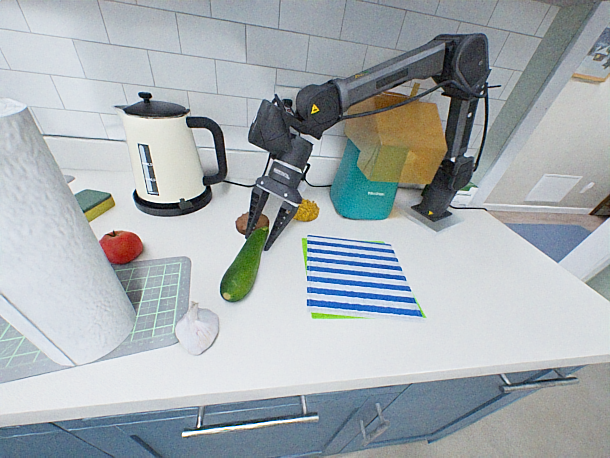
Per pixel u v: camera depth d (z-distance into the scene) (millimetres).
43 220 194
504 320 424
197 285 402
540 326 423
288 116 379
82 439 413
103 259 267
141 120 439
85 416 276
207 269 433
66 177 616
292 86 630
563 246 2387
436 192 627
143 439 476
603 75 2038
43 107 583
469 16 579
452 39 385
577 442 1054
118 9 496
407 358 346
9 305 208
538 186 2744
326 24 554
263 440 611
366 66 617
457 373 355
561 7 598
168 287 389
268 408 431
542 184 2731
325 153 750
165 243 473
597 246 1384
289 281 434
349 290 432
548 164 2573
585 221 2955
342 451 826
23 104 184
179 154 496
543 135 2344
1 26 490
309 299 405
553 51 658
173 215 541
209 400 295
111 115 612
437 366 342
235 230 533
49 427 355
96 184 613
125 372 288
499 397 631
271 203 646
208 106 628
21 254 190
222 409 403
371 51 598
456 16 576
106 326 282
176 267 424
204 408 357
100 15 498
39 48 517
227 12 520
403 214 681
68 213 214
